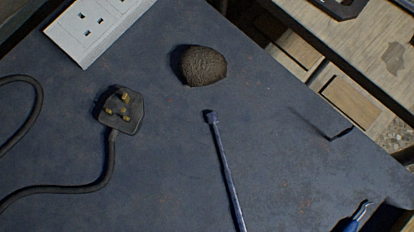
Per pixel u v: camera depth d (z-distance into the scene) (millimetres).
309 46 1231
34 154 559
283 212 543
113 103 549
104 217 542
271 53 1246
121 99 550
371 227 540
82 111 572
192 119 569
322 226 540
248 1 1543
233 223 540
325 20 600
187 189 550
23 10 708
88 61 573
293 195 548
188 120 569
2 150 552
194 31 596
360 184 551
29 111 571
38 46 591
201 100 575
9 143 554
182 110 572
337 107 1203
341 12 587
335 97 1205
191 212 543
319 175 554
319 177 553
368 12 603
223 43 593
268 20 1249
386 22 600
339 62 606
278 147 561
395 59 588
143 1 575
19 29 716
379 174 554
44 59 587
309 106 573
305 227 540
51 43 592
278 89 579
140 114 546
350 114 1194
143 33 596
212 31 597
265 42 1253
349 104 1201
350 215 543
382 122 1202
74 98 575
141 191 549
